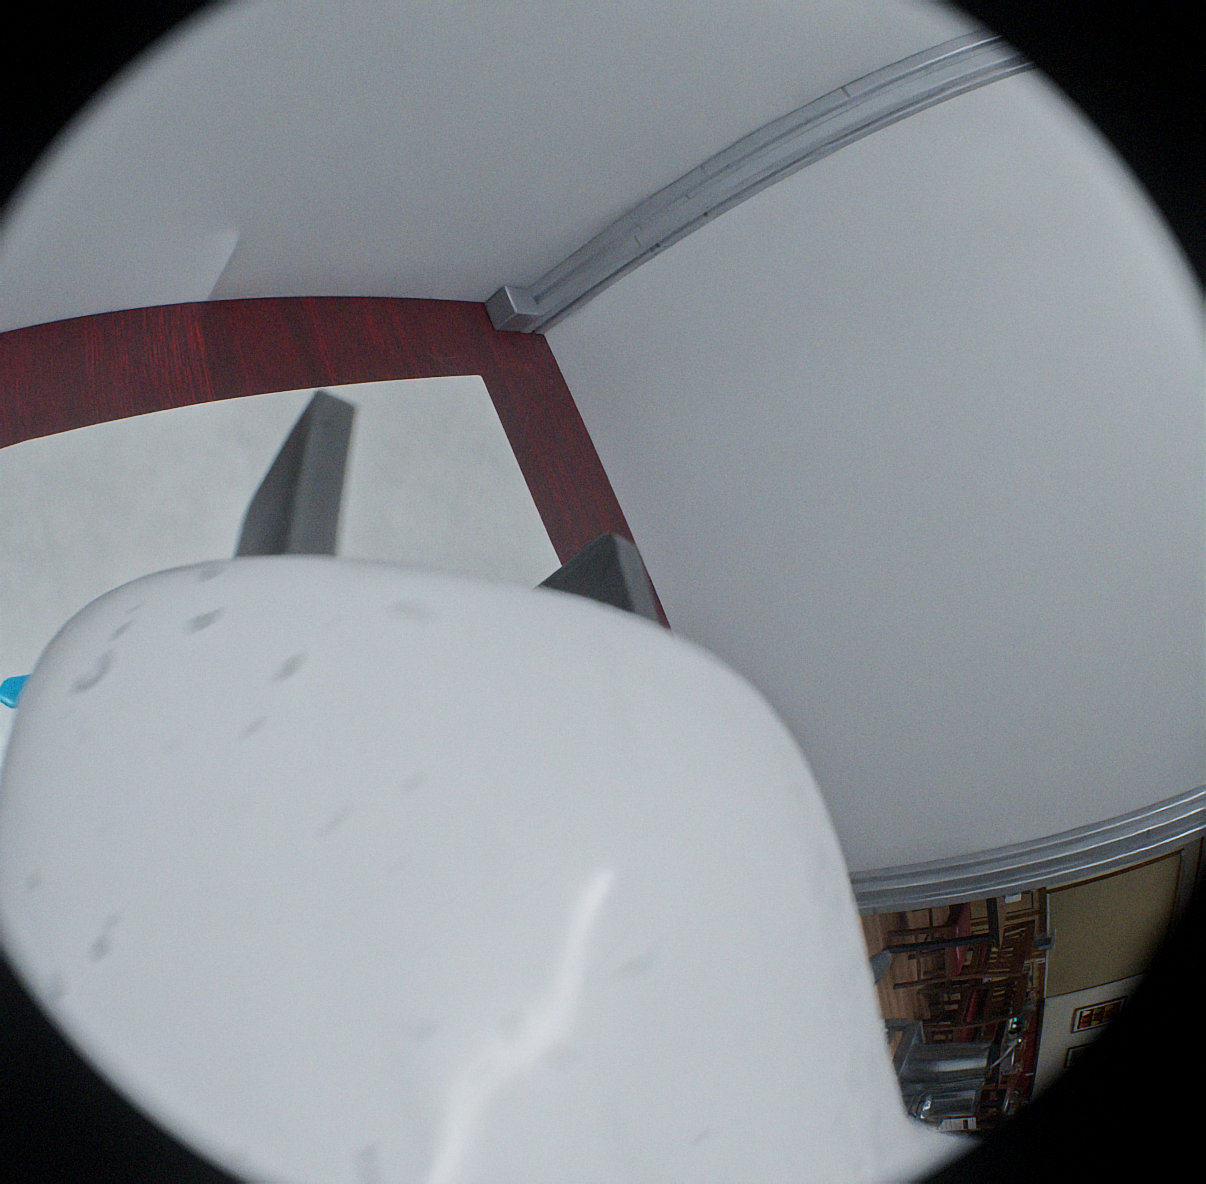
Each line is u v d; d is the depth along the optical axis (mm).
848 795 604
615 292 616
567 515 618
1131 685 390
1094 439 375
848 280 474
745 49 311
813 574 575
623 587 69
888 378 481
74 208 206
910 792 559
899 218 425
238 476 379
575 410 682
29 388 264
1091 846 401
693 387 597
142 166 216
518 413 611
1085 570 407
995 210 366
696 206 496
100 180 202
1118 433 358
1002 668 476
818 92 381
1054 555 425
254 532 50
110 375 315
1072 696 434
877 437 503
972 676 497
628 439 658
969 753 511
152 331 344
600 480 675
